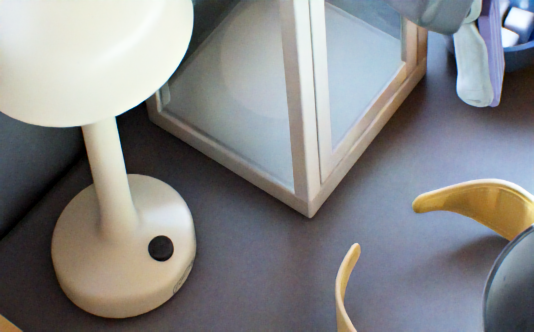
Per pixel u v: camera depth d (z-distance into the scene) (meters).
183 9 0.723
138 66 0.697
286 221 0.867
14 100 0.700
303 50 0.776
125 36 0.689
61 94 0.691
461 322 0.815
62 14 0.683
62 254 0.842
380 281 0.836
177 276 0.833
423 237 0.852
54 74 0.685
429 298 0.827
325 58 0.801
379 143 0.897
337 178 0.875
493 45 0.433
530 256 0.609
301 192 0.854
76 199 0.867
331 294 0.833
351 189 0.878
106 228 0.832
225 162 0.890
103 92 0.694
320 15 0.777
